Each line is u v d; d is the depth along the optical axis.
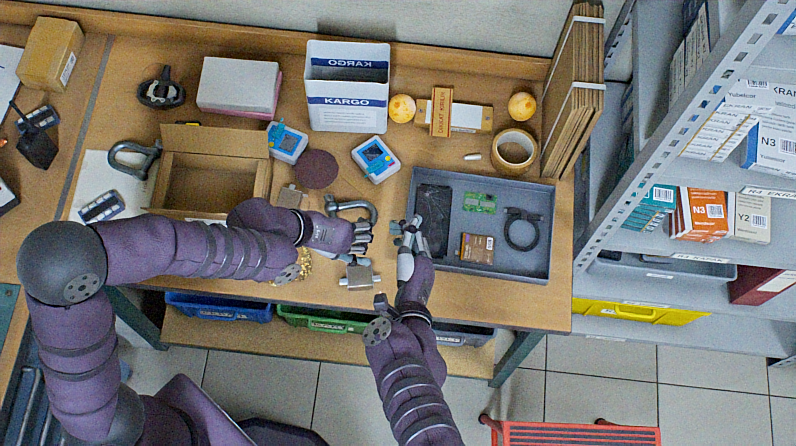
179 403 1.358
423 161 1.721
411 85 1.794
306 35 1.754
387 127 1.750
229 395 2.342
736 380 2.412
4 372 1.514
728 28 1.007
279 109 1.758
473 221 1.667
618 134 1.753
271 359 2.388
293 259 1.206
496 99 1.788
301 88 1.781
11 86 1.751
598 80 1.465
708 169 1.346
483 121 1.740
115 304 1.894
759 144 1.338
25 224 1.632
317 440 2.058
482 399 2.363
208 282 1.597
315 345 2.278
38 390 1.683
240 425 2.066
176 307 2.199
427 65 1.799
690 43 1.324
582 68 1.467
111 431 1.128
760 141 1.341
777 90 1.382
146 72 1.783
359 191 1.688
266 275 1.173
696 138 1.293
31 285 0.895
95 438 1.112
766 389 2.405
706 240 1.640
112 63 1.789
